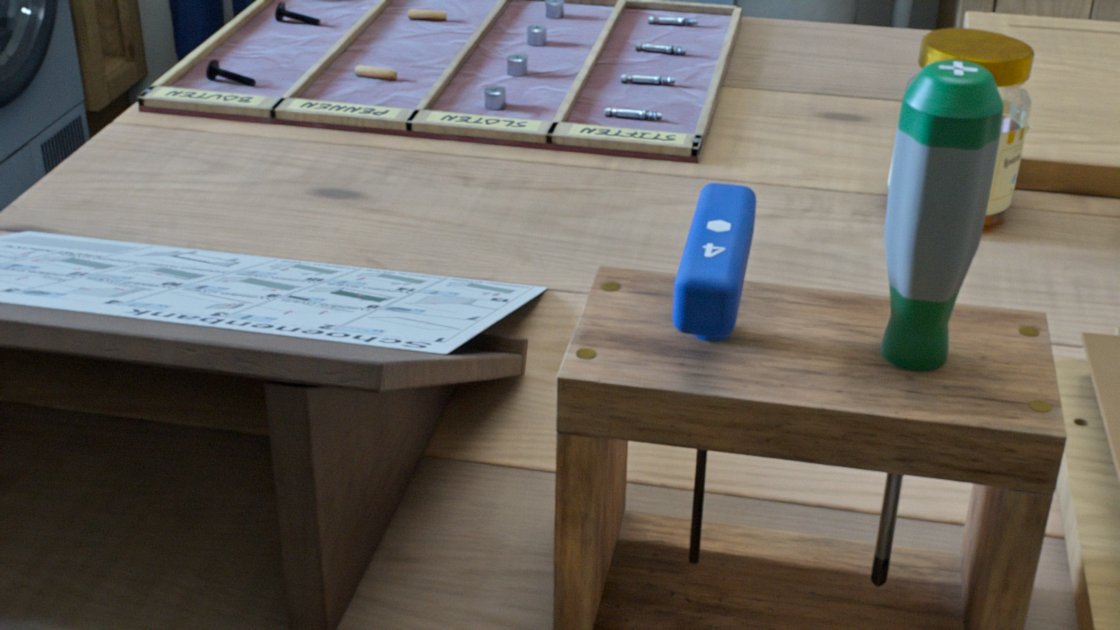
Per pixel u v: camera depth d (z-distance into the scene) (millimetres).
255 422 661
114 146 929
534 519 602
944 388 473
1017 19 1104
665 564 566
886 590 554
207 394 681
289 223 837
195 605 554
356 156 920
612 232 833
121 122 964
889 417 459
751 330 503
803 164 919
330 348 514
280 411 486
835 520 604
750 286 531
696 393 469
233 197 866
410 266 793
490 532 594
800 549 575
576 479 494
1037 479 459
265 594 560
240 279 713
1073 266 804
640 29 1128
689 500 615
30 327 476
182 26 2746
